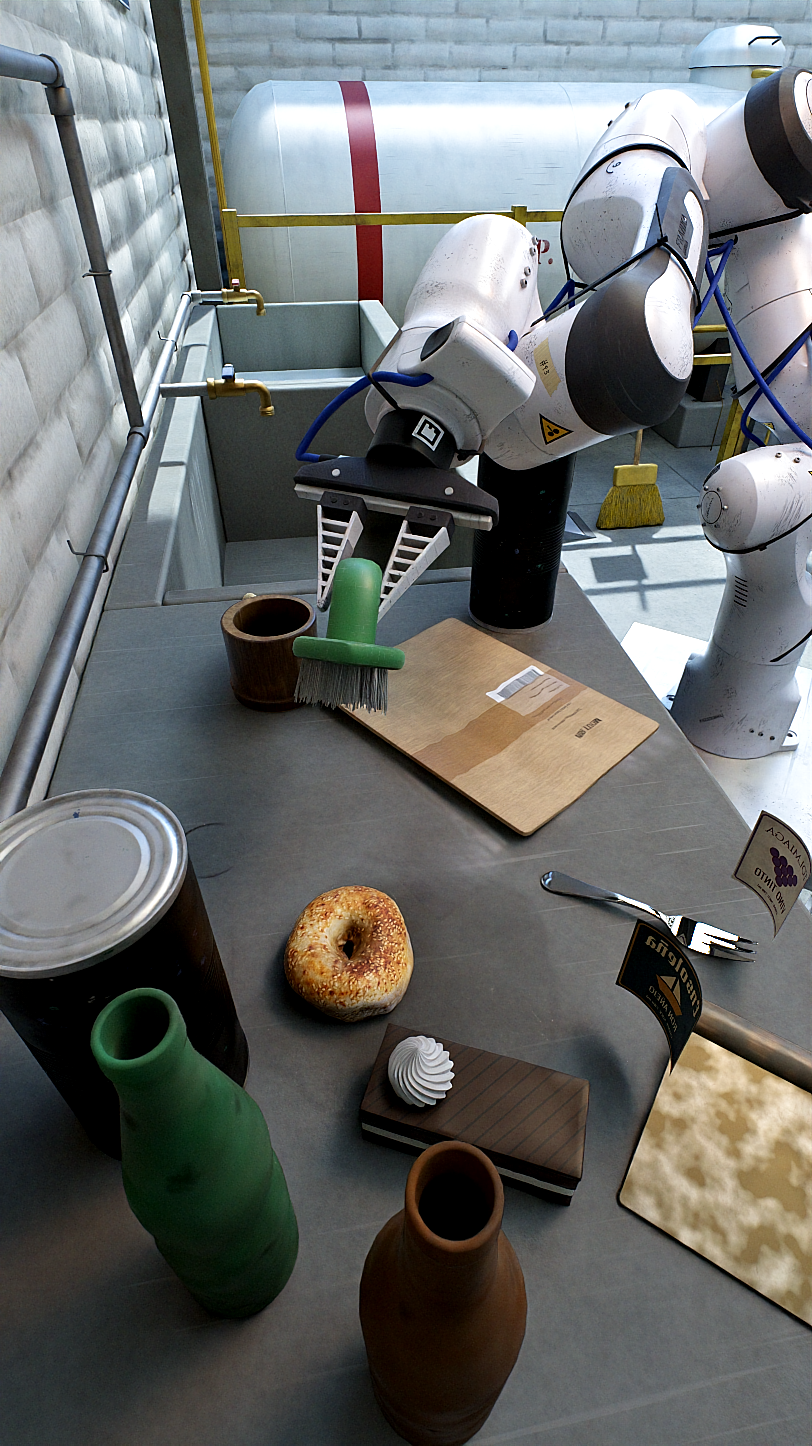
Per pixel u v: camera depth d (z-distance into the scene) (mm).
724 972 502
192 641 820
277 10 3147
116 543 1012
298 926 494
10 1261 376
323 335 2375
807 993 490
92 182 1130
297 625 743
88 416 937
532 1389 338
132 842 333
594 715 710
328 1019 476
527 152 2778
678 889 556
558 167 2801
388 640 822
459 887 558
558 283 3002
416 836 597
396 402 492
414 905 545
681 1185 397
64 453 820
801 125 648
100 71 1269
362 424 1666
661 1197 394
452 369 459
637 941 423
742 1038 441
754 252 751
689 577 2626
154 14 1908
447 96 2790
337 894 512
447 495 481
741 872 507
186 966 337
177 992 336
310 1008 482
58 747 697
